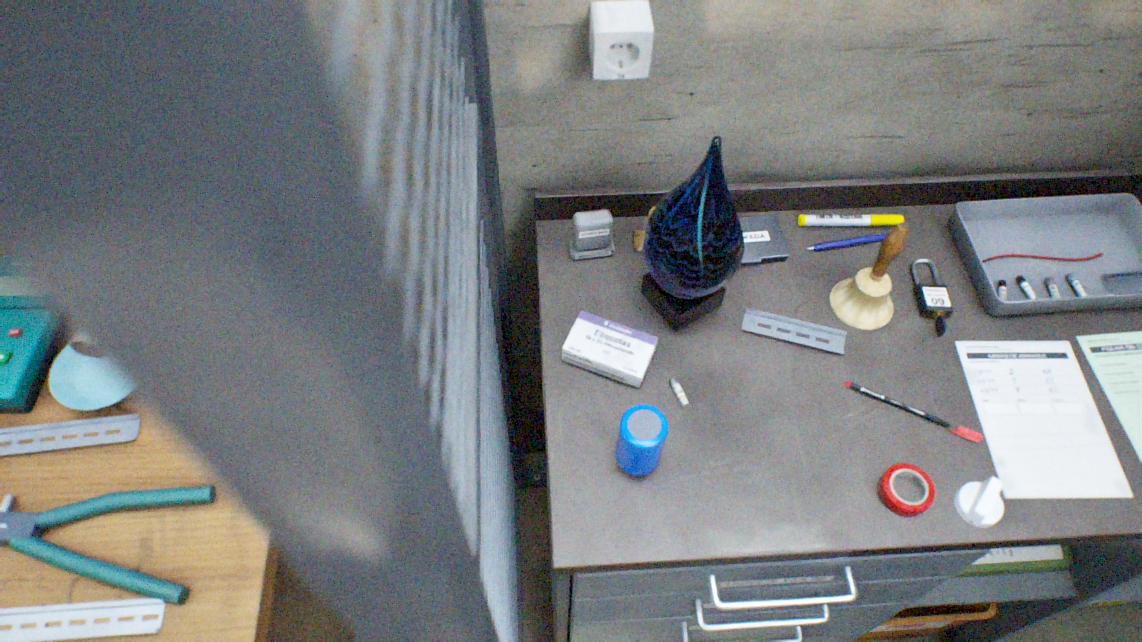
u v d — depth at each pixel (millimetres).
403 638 374
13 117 104
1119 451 940
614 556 863
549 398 967
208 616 841
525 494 1860
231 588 858
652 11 906
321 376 165
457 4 748
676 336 1019
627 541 872
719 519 887
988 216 1121
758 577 940
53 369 977
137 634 831
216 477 204
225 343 152
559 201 1089
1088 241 1111
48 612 840
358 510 231
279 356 157
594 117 1034
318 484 213
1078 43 984
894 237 924
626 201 1098
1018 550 1263
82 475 925
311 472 206
